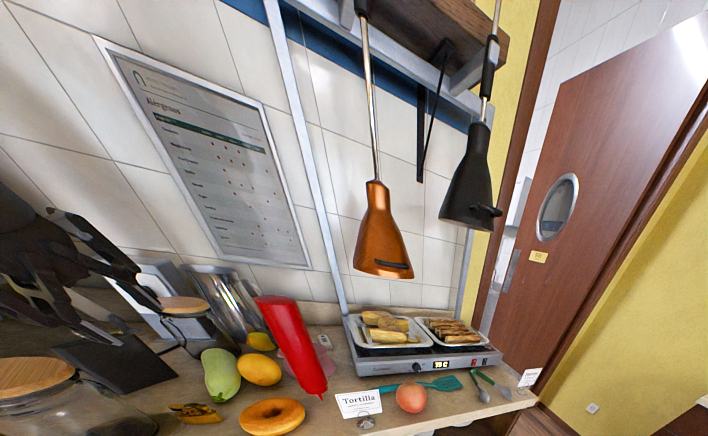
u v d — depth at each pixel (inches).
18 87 13.05
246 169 18.46
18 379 8.43
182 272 21.08
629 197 41.68
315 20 15.43
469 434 33.29
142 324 21.27
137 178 16.71
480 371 27.30
